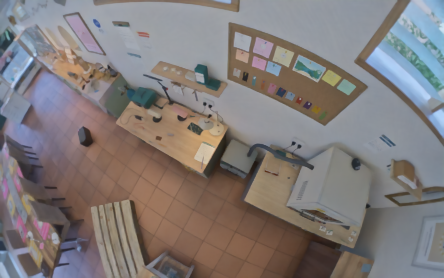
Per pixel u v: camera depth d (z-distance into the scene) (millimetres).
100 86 1832
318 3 408
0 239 1559
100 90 1810
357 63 516
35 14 999
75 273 1817
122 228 2022
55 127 2703
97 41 1328
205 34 830
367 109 691
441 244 467
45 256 1255
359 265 1180
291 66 758
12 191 1490
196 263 2028
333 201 933
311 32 540
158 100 1912
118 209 2103
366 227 1639
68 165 2438
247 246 2103
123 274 1802
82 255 1950
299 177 1476
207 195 2322
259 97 1149
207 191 2339
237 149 1996
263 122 1426
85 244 2020
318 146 1286
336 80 668
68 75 1906
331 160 1015
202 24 767
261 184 1527
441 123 413
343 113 832
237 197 2313
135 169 2430
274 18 569
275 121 1316
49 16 1025
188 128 1787
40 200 1764
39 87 3205
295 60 711
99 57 1704
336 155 1026
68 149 2537
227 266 2016
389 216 1325
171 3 682
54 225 1665
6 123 2885
